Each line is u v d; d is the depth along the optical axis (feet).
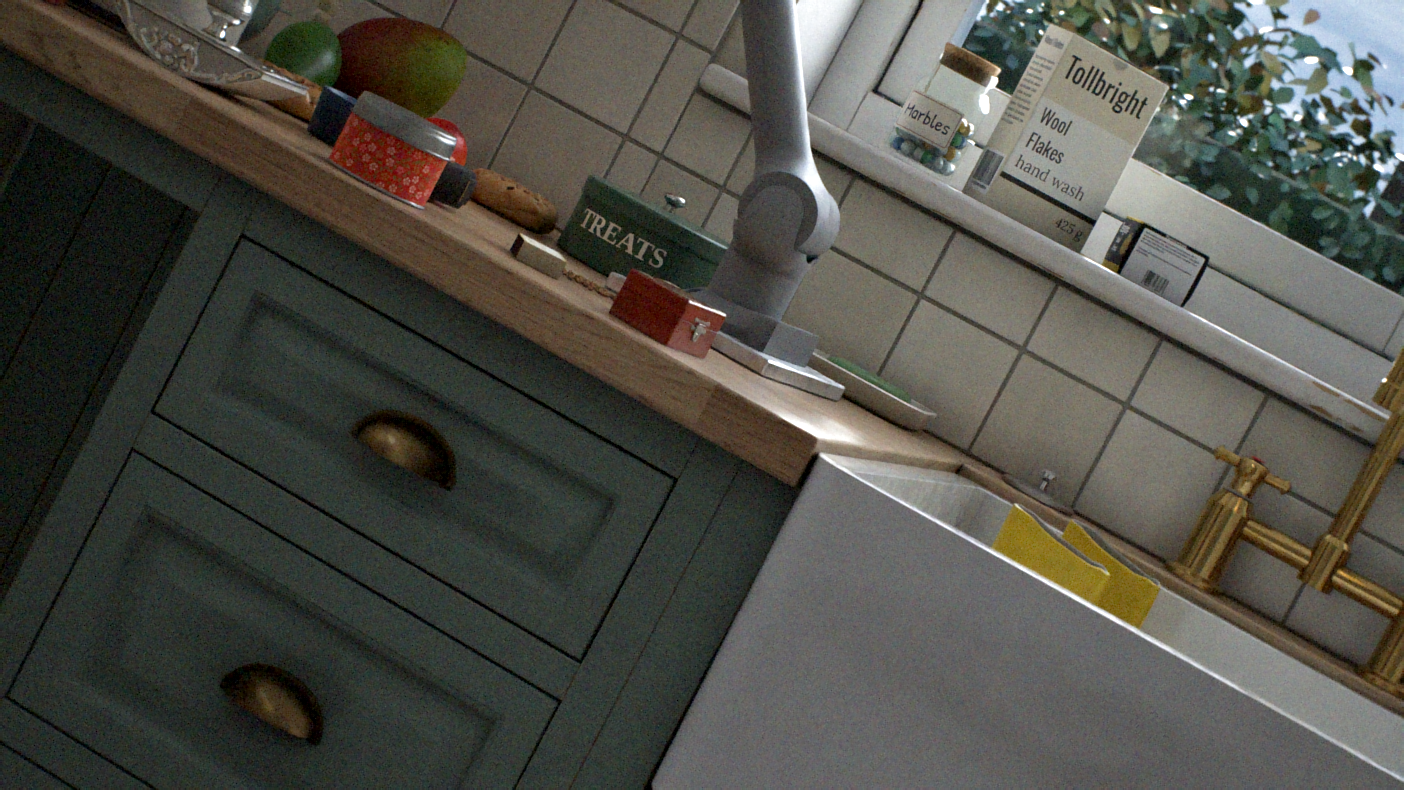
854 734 7.901
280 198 8.402
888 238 10.048
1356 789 7.587
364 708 8.389
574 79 10.332
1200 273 9.965
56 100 8.682
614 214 9.547
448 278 8.273
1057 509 9.635
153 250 10.578
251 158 8.425
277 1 10.020
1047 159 10.070
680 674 8.171
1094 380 9.866
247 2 8.867
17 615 8.637
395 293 8.413
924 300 10.013
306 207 8.380
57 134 10.685
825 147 10.037
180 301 8.563
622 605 8.218
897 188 9.976
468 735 8.331
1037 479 9.895
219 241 8.543
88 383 10.613
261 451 8.485
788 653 7.951
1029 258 9.863
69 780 8.577
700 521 8.177
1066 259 9.828
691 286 9.577
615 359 8.151
